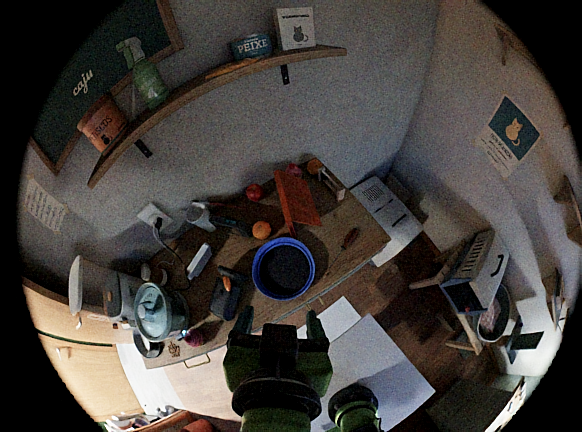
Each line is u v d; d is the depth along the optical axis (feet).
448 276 2.297
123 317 0.986
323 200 1.893
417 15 0.653
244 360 0.352
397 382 1.191
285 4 0.535
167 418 1.445
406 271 3.827
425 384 1.078
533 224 0.945
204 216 1.585
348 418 0.811
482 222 2.144
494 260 1.604
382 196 3.341
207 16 0.411
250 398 0.247
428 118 2.277
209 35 0.554
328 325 3.467
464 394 1.287
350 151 2.542
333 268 1.558
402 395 1.082
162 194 1.333
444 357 2.556
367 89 1.632
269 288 1.520
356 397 1.084
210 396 2.638
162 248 1.831
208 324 1.390
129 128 0.574
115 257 1.321
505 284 1.727
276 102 1.319
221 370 3.064
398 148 3.358
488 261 1.630
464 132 1.755
